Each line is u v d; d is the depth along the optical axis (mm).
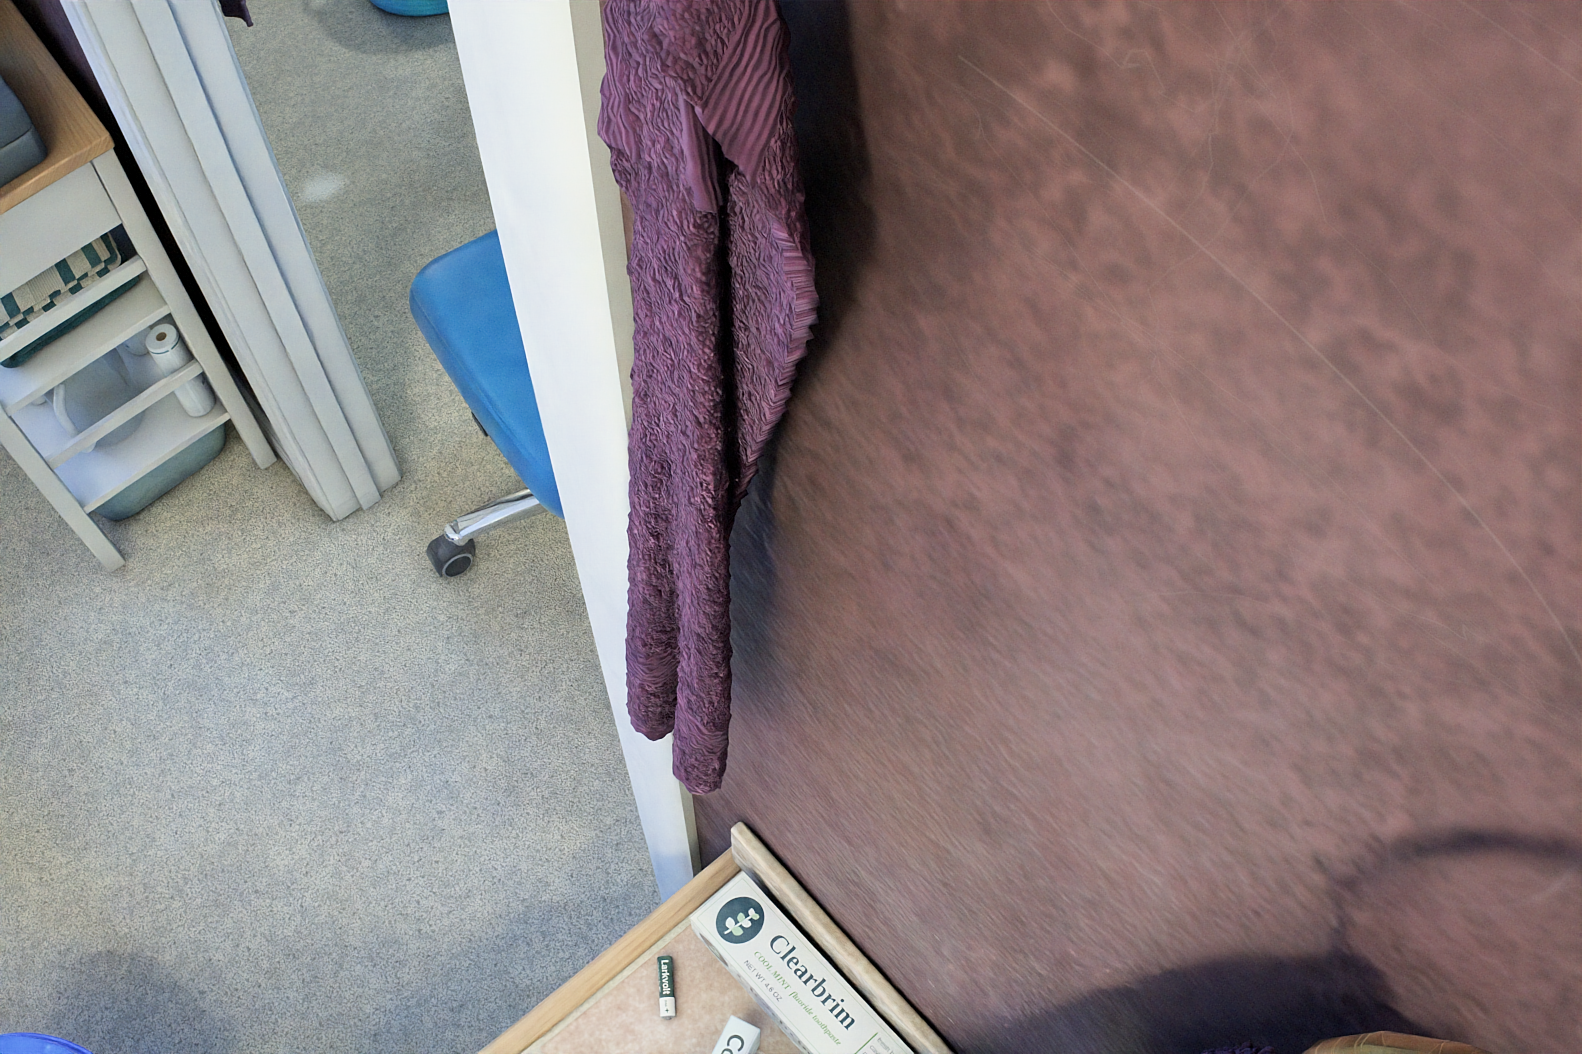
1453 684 232
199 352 1757
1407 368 199
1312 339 213
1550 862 235
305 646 1868
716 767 563
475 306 1529
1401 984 308
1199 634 295
